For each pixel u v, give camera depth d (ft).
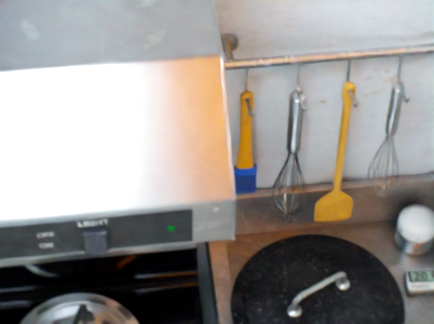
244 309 5.358
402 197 5.658
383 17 4.755
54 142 3.144
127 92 3.167
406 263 5.770
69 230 3.187
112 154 3.157
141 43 3.225
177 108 3.178
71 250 3.261
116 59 3.177
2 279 5.314
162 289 5.406
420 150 5.481
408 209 5.606
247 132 4.865
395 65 4.992
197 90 3.185
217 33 3.257
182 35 3.250
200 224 3.251
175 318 5.377
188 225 3.241
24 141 3.137
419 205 5.632
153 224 3.216
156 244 3.292
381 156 5.242
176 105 3.178
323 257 5.530
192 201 3.173
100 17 3.302
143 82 3.173
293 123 4.850
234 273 5.718
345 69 4.971
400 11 4.740
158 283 5.412
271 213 5.621
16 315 5.382
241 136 4.884
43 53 3.192
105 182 3.153
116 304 4.996
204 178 3.178
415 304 5.442
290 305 5.301
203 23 3.287
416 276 5.490
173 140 3.174
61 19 3.295
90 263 5.315
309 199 5.572
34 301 5.348
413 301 5.454
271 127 5.207
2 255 3.237
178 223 3.227
